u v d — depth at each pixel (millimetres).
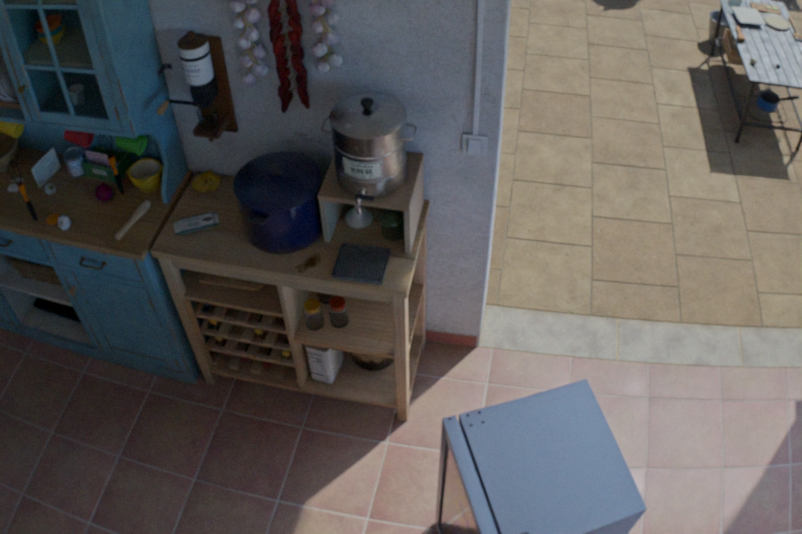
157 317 2718
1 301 3028
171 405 2918
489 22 2141
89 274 2652
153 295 2623
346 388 2863
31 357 3096
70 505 2480
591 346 3082
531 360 3049
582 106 4510
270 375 2922
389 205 2282
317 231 2456
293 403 2930
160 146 2585
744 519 2260
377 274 2332
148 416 2868
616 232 3632
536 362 3039
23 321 3161
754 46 4113
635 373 2941
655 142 4195
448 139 2447
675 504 2396
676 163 4035
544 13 5483
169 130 2613
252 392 2977
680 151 4118
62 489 2539
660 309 3211
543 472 1775
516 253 3562
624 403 2824
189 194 2692
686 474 2500
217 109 2565
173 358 2897
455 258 2800
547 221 3726
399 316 2398
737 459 2506
